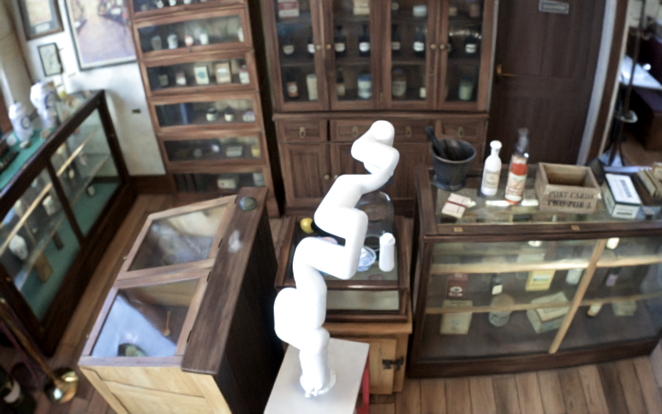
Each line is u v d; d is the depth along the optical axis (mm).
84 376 2381
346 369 1621
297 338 1396
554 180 1889
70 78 3220
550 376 2292
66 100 3066
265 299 1969
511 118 3359
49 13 2853
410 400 2279
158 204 3757
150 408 1536
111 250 3310
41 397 2213
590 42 2892
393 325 1929
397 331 1907
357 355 1669
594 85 3084
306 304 1310
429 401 2264
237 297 1500
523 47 3003
